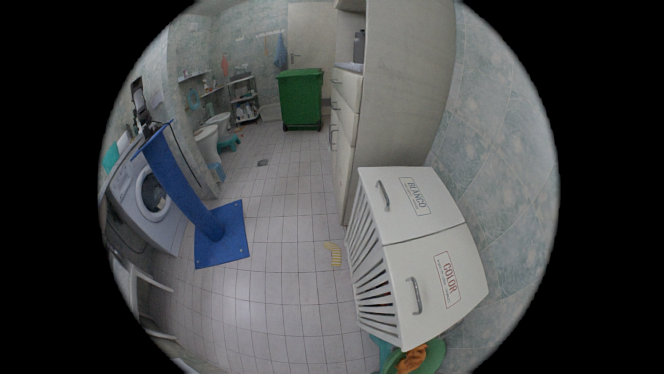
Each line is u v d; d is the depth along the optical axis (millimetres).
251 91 1847
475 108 250
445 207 370
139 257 380
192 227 898
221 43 1063
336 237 946
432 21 137
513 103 91
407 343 148
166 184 419
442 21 118
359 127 460
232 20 766
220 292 620
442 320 163
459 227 320
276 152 1561
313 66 1656
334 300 679
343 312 629
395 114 426
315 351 456
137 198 343
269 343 460
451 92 329
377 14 171
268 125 2071
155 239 480
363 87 360
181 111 545
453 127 379
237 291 654
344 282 752
